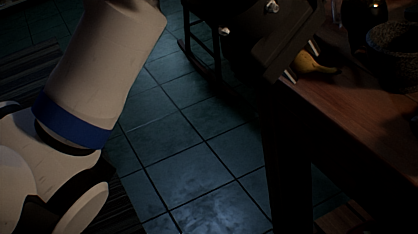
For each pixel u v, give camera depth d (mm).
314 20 454
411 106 671
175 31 3187
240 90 2429
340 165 779
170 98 2483
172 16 3422
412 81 665
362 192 742
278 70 463
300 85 769
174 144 2147
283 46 450
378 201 704
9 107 392
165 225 1740
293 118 883
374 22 761
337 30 909
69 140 365
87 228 1780
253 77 459
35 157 368
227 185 1866
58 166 370
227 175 1915
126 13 334
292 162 1078
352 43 805
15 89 2893
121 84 366
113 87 363
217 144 2094
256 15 376
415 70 647
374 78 749
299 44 460
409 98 693
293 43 453
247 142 2069
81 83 355
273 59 452
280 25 429
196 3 363
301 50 512
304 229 1241
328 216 1374
